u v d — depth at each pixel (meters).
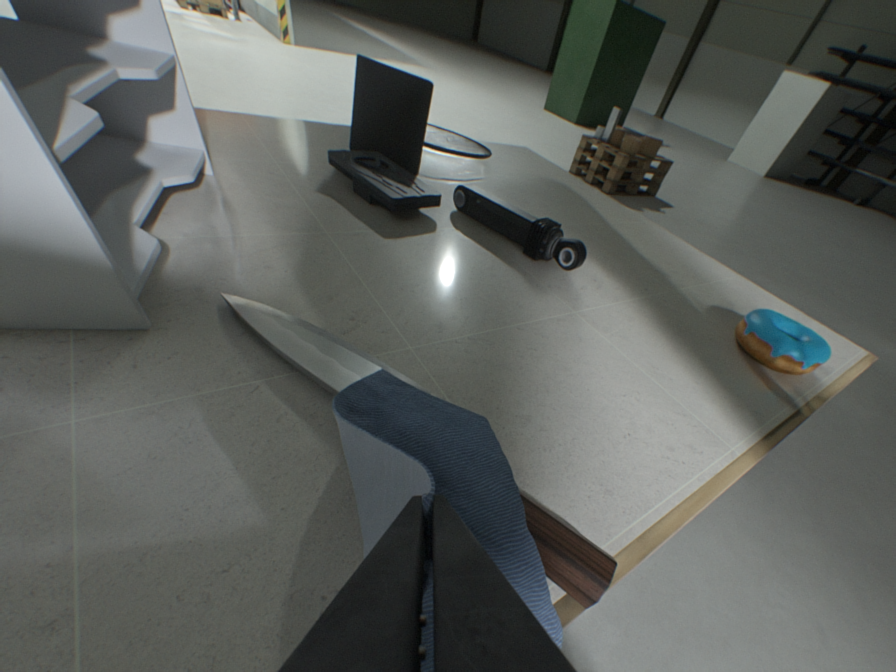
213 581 0.151
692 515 0.235
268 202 0.380
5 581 0.136
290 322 0.253
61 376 0.196
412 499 0.113
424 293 0.332
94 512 0.158
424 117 0.490
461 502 0.177
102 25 0.296
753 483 1.715
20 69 0.218
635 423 0.279
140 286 0.227
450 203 0.496
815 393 0.375
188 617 0.141
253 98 3.950
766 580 1.377
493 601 0.063
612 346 0.345
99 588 0.141
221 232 0.323
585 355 0.325
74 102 0.204
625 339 0.360
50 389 0.190
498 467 0.182
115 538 0.153
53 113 0.189
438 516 0.100
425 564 0.112
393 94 0.488
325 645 0.053
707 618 1.225
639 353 0.348
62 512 0.155
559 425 0.258
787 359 0.366
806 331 0.397
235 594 0.150
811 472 1.868
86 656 0.128
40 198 0.169
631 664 1.078
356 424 0.192
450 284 0.353
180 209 0.332
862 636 1.312
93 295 0.207
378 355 0.264
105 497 0.162
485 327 0.318
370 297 0.309
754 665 1.157
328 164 0.489
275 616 0.148
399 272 0.347
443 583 0.068
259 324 0.242
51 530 0.150
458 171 0.599
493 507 0.172
